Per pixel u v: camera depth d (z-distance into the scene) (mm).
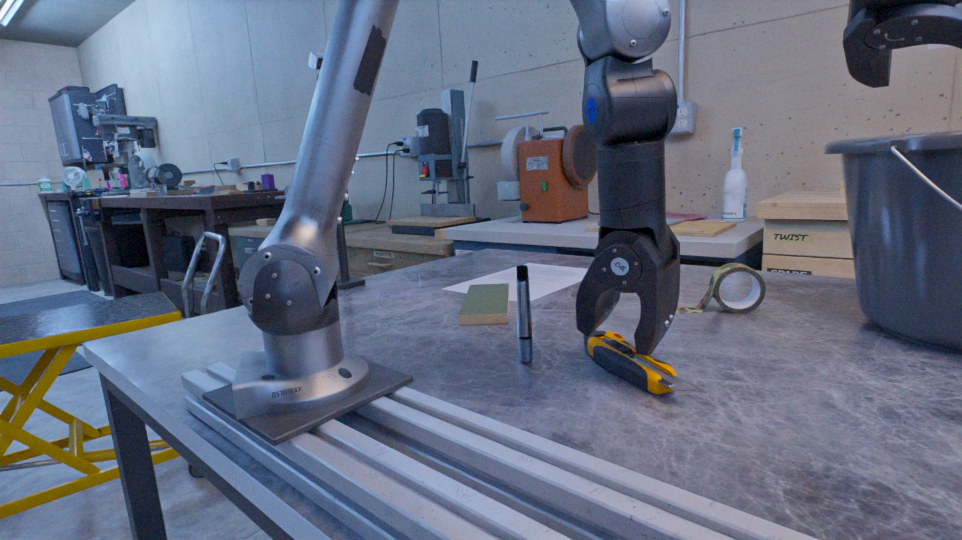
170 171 3766
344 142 404
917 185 528
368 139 2875
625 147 455
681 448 400
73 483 1576
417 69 2533
